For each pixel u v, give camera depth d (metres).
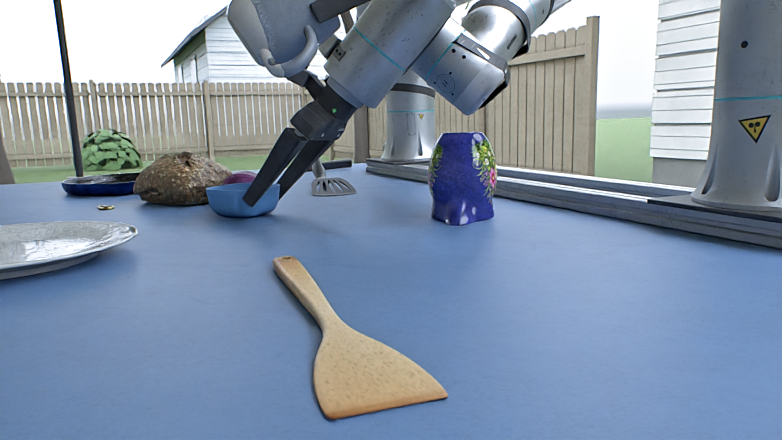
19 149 12.719
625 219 0.847
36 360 0.409
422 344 0.415
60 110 12.905
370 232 0.812
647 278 0.560
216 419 0.321
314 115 0.879
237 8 0.618
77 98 12.996
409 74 1.507
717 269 0.584
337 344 0.402
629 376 0.358
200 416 0.325
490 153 0.874
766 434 0.294
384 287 0.554
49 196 1.302
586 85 5.949
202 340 0.435
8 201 1.237
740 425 0.302
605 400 0.330
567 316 0.463
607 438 0.292
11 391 0.364
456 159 0.856
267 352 0.409
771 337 0.413
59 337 0.451
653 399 0.330
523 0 1.047
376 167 1.638
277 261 0.613
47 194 1.339
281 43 0.625
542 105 6.754
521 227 0.817
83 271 0.646
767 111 0.677
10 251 0.715
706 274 0.568
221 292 0.553
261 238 0.793
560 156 6.563
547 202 0.994
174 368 0.388
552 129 6.640
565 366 0.374
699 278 0.556
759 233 0.679
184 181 1.087
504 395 0.338
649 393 0.337
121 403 0.343
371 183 1.384
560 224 0.831
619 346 0.403
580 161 6.289
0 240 0.774
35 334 0.459
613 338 0.417
